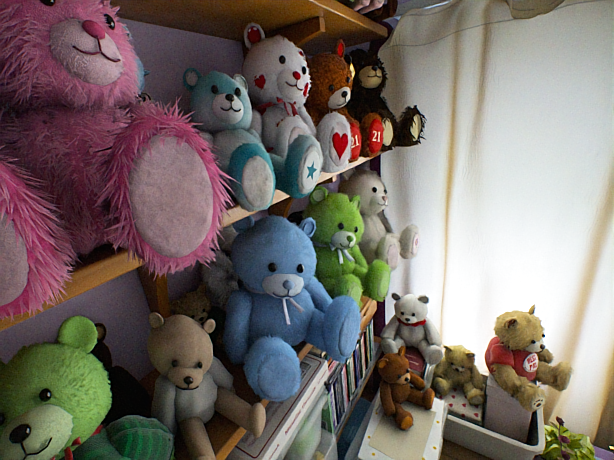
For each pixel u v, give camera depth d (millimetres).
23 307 176
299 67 492
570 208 737
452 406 837
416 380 750
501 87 703
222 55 614
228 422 425
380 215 871
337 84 594
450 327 918
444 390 862
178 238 203
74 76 226
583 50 620
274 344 418
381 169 888
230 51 631
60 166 222
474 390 825
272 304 497
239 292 503
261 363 408
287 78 477
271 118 523
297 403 486
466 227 805
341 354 488
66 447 275
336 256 670
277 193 442
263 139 529
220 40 607
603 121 648
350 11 588
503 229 803
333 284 649
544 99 670
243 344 497
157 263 203
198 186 202
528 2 634
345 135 491
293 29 581
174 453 392
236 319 492
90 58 220
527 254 811
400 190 904
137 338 514
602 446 877
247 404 415
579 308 760
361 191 783
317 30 558
